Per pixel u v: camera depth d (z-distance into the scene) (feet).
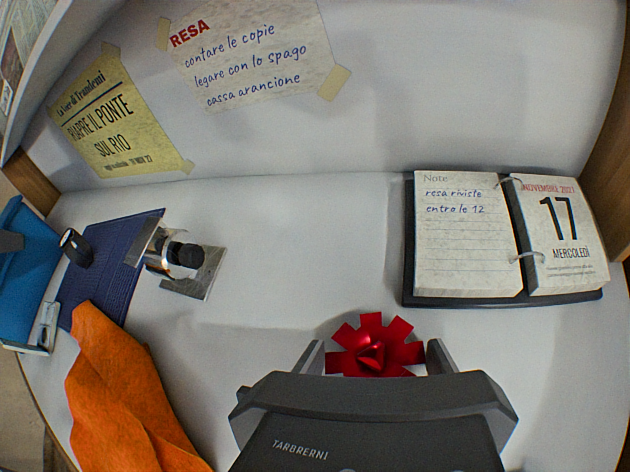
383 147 0.767
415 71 0.544
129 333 0.701
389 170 0.837
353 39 0.520
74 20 0.291
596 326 0.319
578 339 0.332
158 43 0.590
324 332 0.579
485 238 0.521
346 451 0.174
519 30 0.352
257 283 0.715
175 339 0.655
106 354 0.589
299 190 0.904
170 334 0.669
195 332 0.657
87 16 0.333
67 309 0.843
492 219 0.543
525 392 0.331
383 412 0.218
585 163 0.518
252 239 0.822
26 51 0.393
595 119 0.395
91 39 0.563
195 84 0.710
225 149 0.935
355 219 0.764
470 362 0.431
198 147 0.957
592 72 0.308
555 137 0.517
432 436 0.172
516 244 0.532
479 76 0.492
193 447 0.405
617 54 0.210
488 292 0.463
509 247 0.485
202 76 0.682
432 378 0.261
